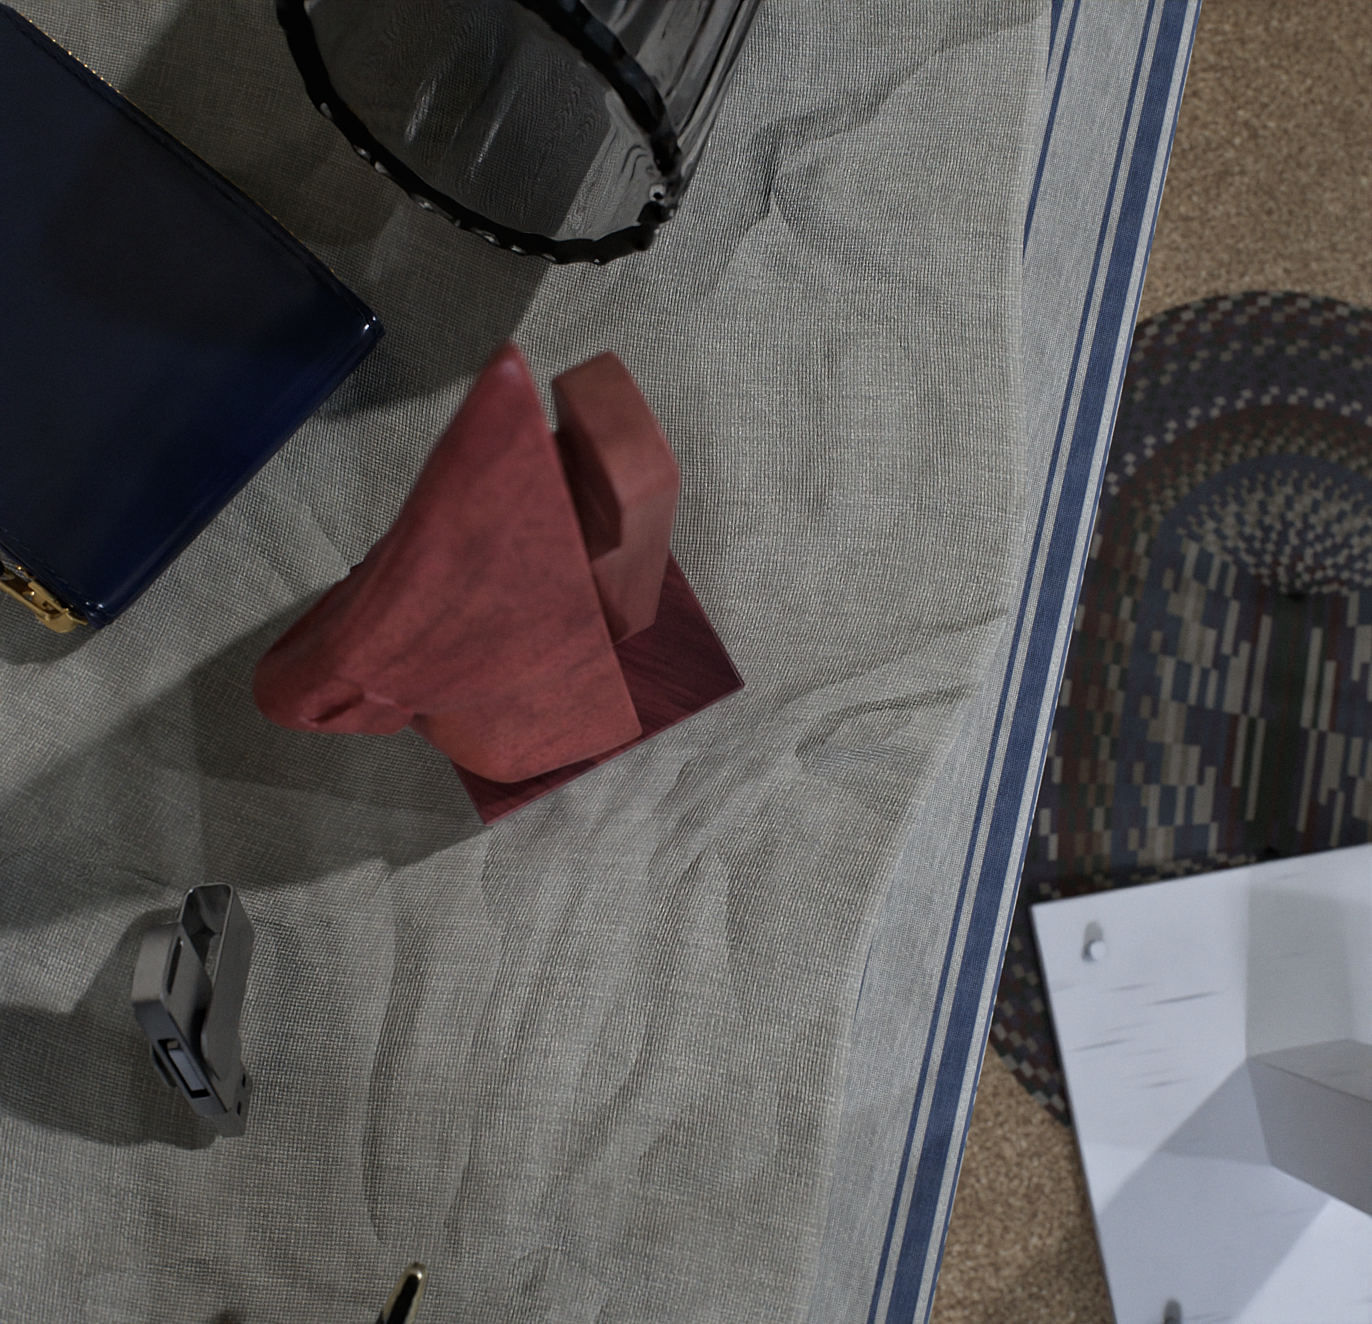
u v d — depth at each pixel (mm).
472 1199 244
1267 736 1146
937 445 269
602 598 187
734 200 275
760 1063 250
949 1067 254
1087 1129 1080
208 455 243
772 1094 250
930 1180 251
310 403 250
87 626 255
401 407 265
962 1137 254
